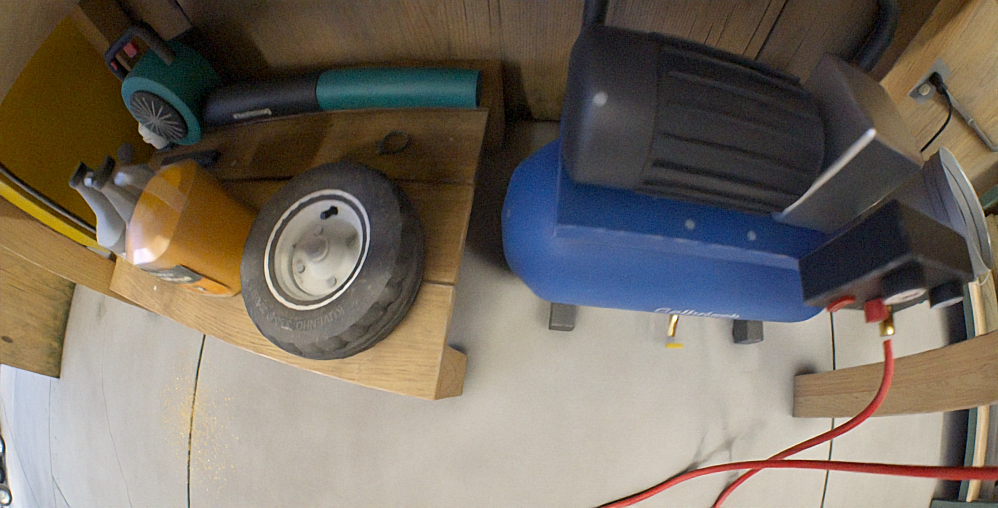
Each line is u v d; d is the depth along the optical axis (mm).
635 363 545
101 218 271
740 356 532
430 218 443
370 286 328
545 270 387
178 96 382
